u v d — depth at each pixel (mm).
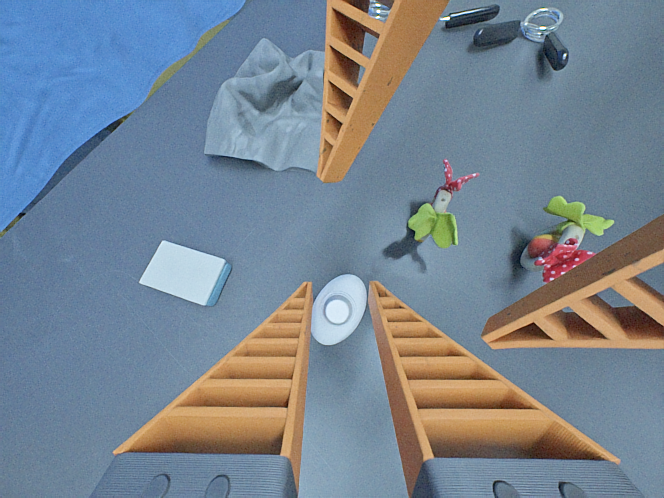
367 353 305
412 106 436
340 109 84
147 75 477
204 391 68
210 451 68
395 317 96
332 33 75
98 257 369
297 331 90
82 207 401
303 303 104
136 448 56
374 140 415
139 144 440
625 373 283
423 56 477
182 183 407
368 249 351
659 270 320
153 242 373
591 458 52
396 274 336
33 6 318
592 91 426
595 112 410
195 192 399
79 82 396
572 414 273
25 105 367
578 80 436
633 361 287
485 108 426
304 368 80
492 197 368
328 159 90
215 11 528
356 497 259
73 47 365
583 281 53
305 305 100
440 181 382
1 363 325
